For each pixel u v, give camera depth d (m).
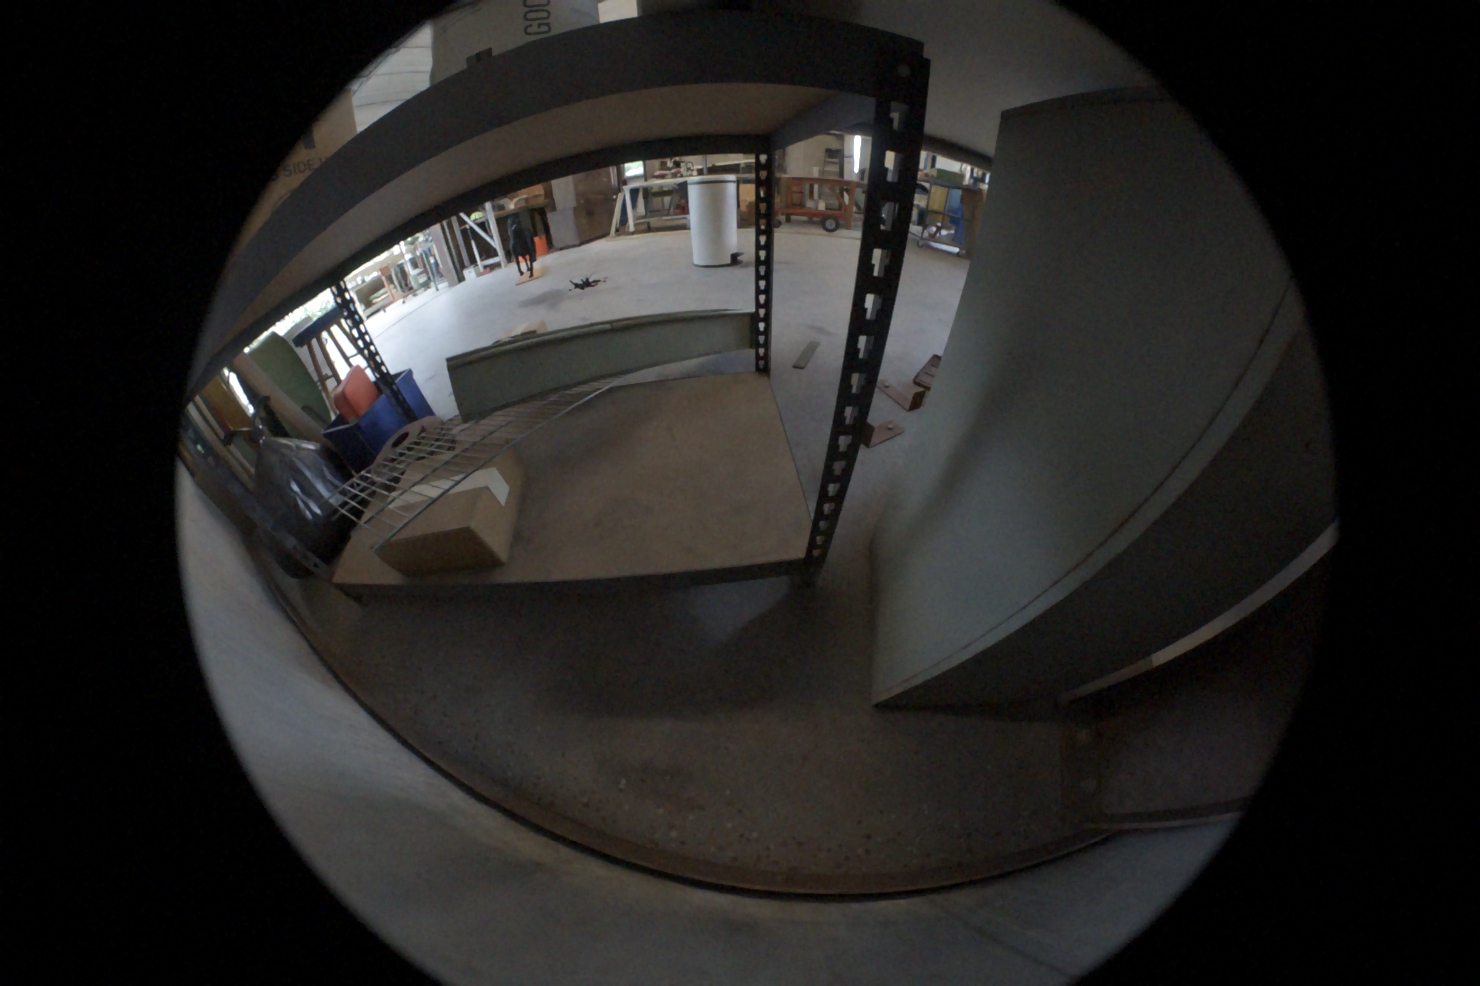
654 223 5.136
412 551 0.444
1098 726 0.392
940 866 0.308
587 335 0.772
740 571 0.562
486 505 0.498
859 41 0.092
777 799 0.409
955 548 0.327
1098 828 0.255
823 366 1.202
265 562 0.542
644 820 0.377
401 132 0.071
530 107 0.101
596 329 0.773
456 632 0.549
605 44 0.081
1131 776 0.263
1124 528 0.120
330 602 0.525
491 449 0.566
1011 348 0.236
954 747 0.441
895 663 0.439
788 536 0.586
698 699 0.515
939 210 3.192
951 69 0.143
